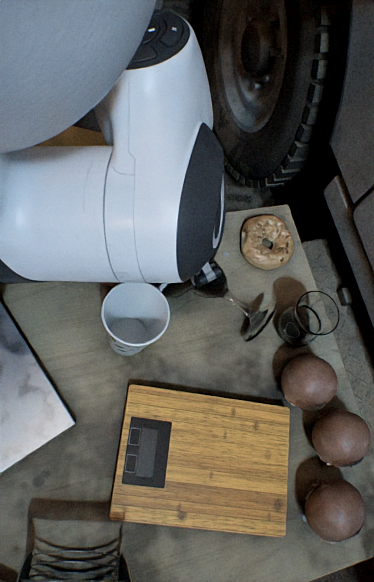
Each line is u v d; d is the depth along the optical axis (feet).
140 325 2.244
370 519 2.193
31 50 0.360
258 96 5.055
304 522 2.128
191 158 1.052
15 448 1.932
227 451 2.093
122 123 1.015
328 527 1.942
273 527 2.030
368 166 3.363
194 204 1.024
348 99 3.439
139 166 1.012
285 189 5.961
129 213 1.012
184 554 1.986
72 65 0.397
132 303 2.115
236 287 2.433
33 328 2.156
